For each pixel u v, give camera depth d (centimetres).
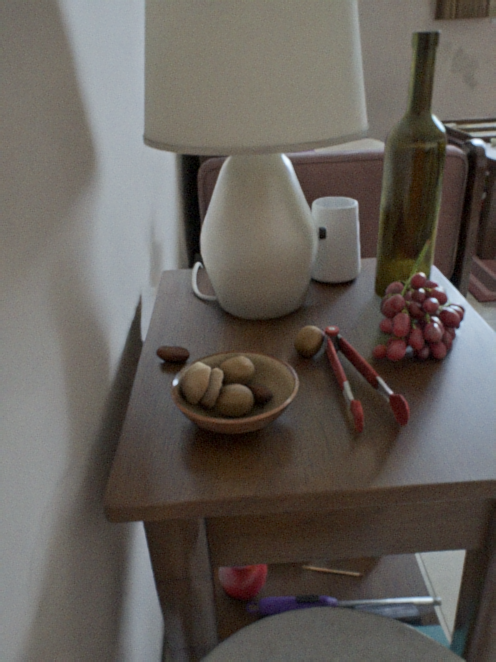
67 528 43.9
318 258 77.7
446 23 295.7
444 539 52.4
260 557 52.4
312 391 55.5
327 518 50.3
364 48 299.7
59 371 44.2
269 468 46.0
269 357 54.8
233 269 65.2
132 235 79.2
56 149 46.9
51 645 39.0
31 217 40.2
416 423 50.3
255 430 50.5
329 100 53.5
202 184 153.3
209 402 49.9
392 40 298.4
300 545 51.9
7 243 35.7
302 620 47.8
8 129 37.0
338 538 51.6
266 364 55.0
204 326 69.1
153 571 50.3
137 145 88.2
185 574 50.7
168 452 48.3
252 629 47.2
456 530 51.9
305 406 53.4
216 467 46.4
